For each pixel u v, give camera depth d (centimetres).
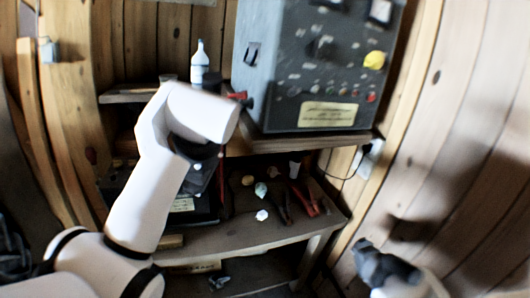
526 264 20.3
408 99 54.7
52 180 60.7
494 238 29.4
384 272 33.6
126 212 18.2
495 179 31.4
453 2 36.4
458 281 35.5
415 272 26.3
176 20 71.7
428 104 48.8
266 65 38.6
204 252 53.7
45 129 61.6
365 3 36.6
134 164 56.8
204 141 28.1
